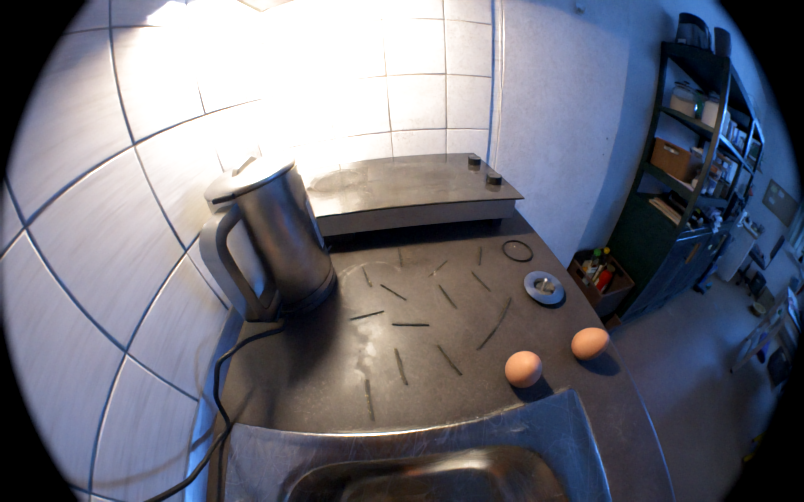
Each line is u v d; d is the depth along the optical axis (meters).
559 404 0.202
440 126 0.578
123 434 0.069
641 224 0.778
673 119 0.541
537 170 0.683
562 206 0.786
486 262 0.396
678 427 0.468
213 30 0.194
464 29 0.402
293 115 0.512
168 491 0.066
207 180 0.269
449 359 0.269
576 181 0.714
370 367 0.269
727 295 0.893
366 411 0.226
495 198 0.407
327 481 0.207
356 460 0.183
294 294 0.304
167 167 0.185
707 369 0.590
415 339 0.296
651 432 0.130
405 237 0.464
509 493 0.210
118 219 0.119
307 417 0.218
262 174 0.217
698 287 1.065
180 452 0.126
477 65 0.467
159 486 0.072
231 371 0.255
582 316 0.289
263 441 0.186
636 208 0.797
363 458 0.184
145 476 0.065
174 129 0.185
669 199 0.721
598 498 0.101
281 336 0.304
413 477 0.256
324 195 0.458
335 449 0.190
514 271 0.375
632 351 0.939
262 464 0.164
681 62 0.314
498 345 0.277
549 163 0.666
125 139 0.112
